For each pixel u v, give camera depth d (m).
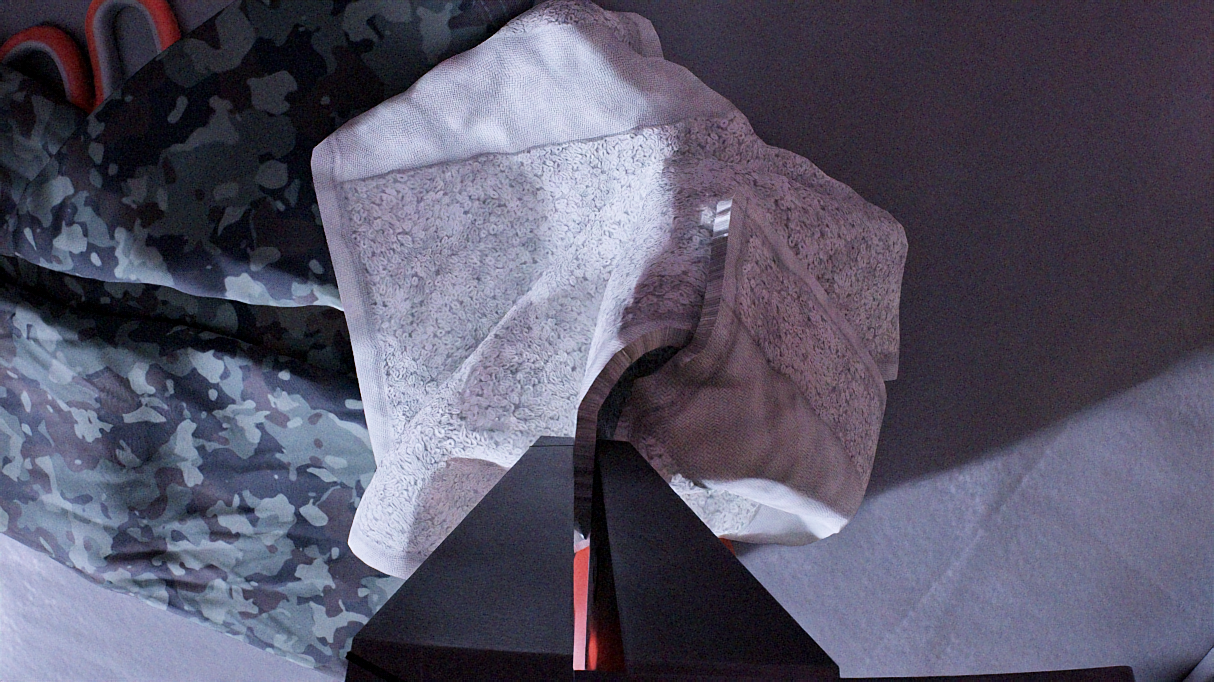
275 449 0.278
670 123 0.236
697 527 0.109
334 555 0.294
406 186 0.238
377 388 0.254
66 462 0.272
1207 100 0.265
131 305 0.253
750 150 0.245
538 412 0.229
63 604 0.298
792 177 0.254
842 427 0.211
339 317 0.267
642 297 0.179
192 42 0.230
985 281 0.281
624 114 0.232
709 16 0.248
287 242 0.241
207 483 0.282
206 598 0.297
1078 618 0.333
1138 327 0.291
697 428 0.172
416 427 0.232
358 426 0.269
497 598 0.079
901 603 0.321
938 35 0.254
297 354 0.270
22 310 0.243
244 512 0.287
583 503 0.159
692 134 0.238
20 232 0.231
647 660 0.068
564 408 0.232
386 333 0.245
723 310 0.171
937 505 0.307
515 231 0.250
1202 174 0.273
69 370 0.250
